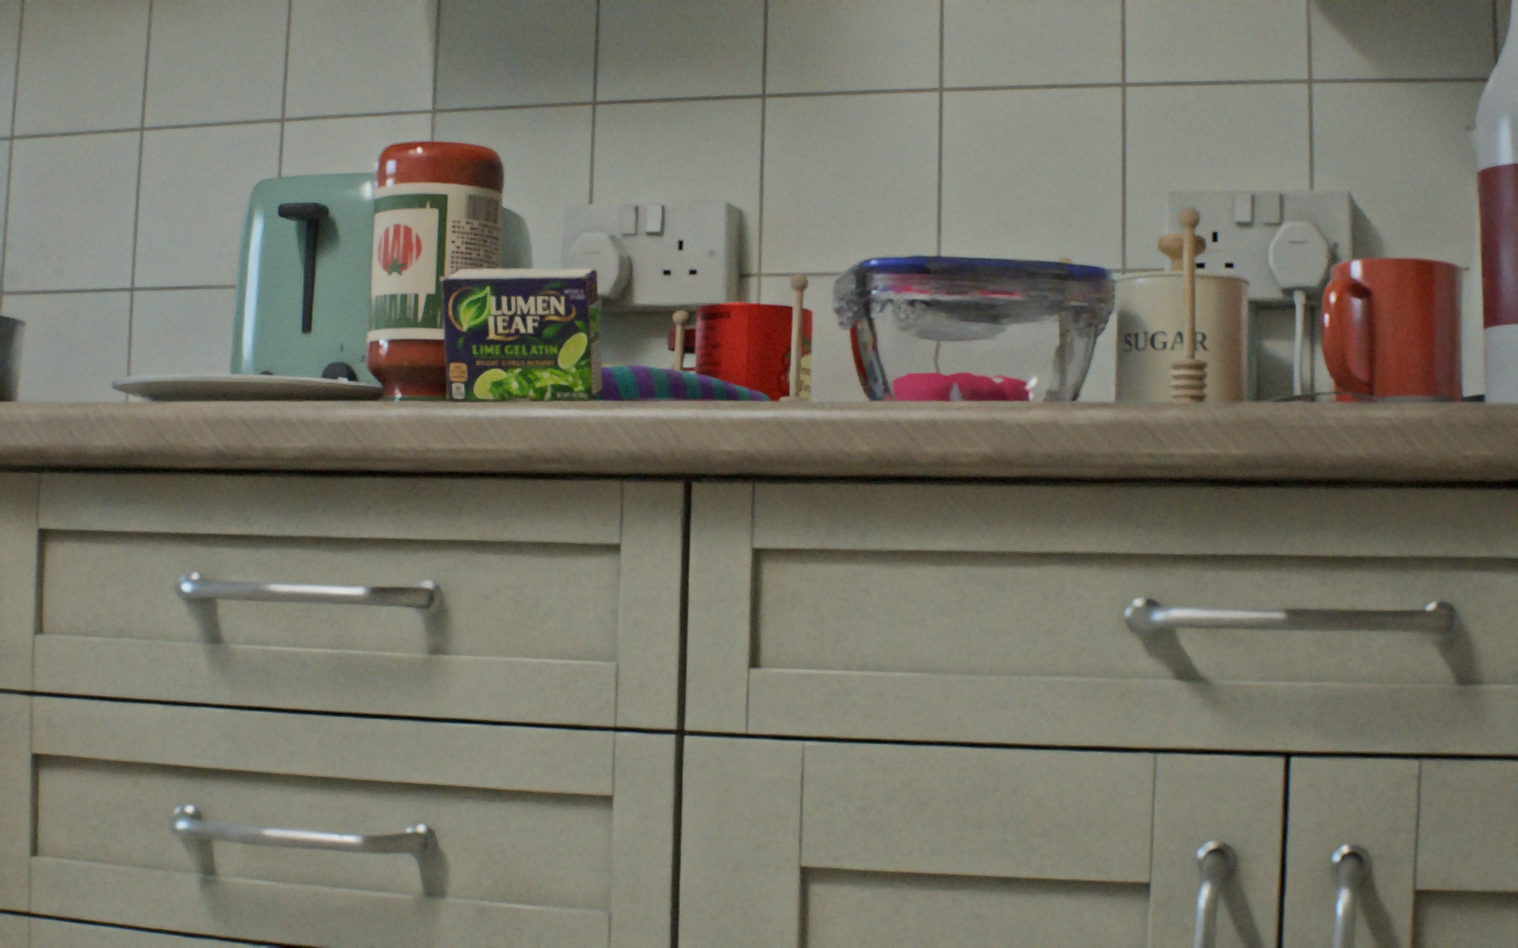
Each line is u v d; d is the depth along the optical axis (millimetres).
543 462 1336
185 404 1414
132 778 1451
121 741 1447
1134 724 1253
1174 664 1256
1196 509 1251
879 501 1307
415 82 2058
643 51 1993
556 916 1347
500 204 1486
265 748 1414
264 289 1701
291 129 2094
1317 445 1197
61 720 1462
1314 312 1801
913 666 1301
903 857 1287
